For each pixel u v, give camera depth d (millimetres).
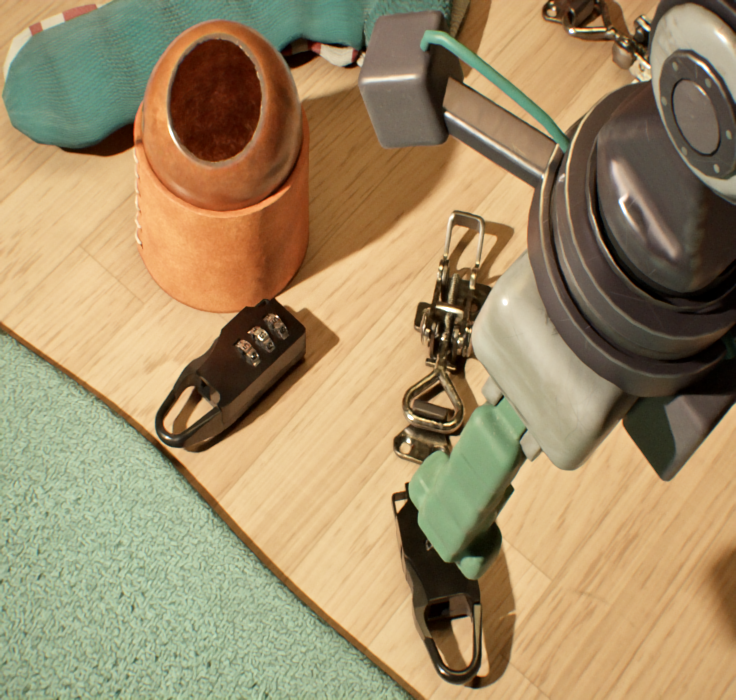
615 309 553
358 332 876
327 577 805
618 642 795
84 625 783
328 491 828
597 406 571
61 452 826
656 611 804
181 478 822
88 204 909
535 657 790
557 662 789
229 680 772
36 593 790
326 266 896
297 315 879
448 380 852
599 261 555
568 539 821
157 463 825
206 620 786
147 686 769
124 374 857
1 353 853
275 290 882
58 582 793
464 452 625
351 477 833
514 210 920
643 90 549
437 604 796
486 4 995
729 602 808
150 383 855
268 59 845
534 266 577
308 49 964
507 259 903
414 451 839
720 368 585
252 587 795
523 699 779
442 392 860
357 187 923
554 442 587
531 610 802
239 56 887
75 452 826
